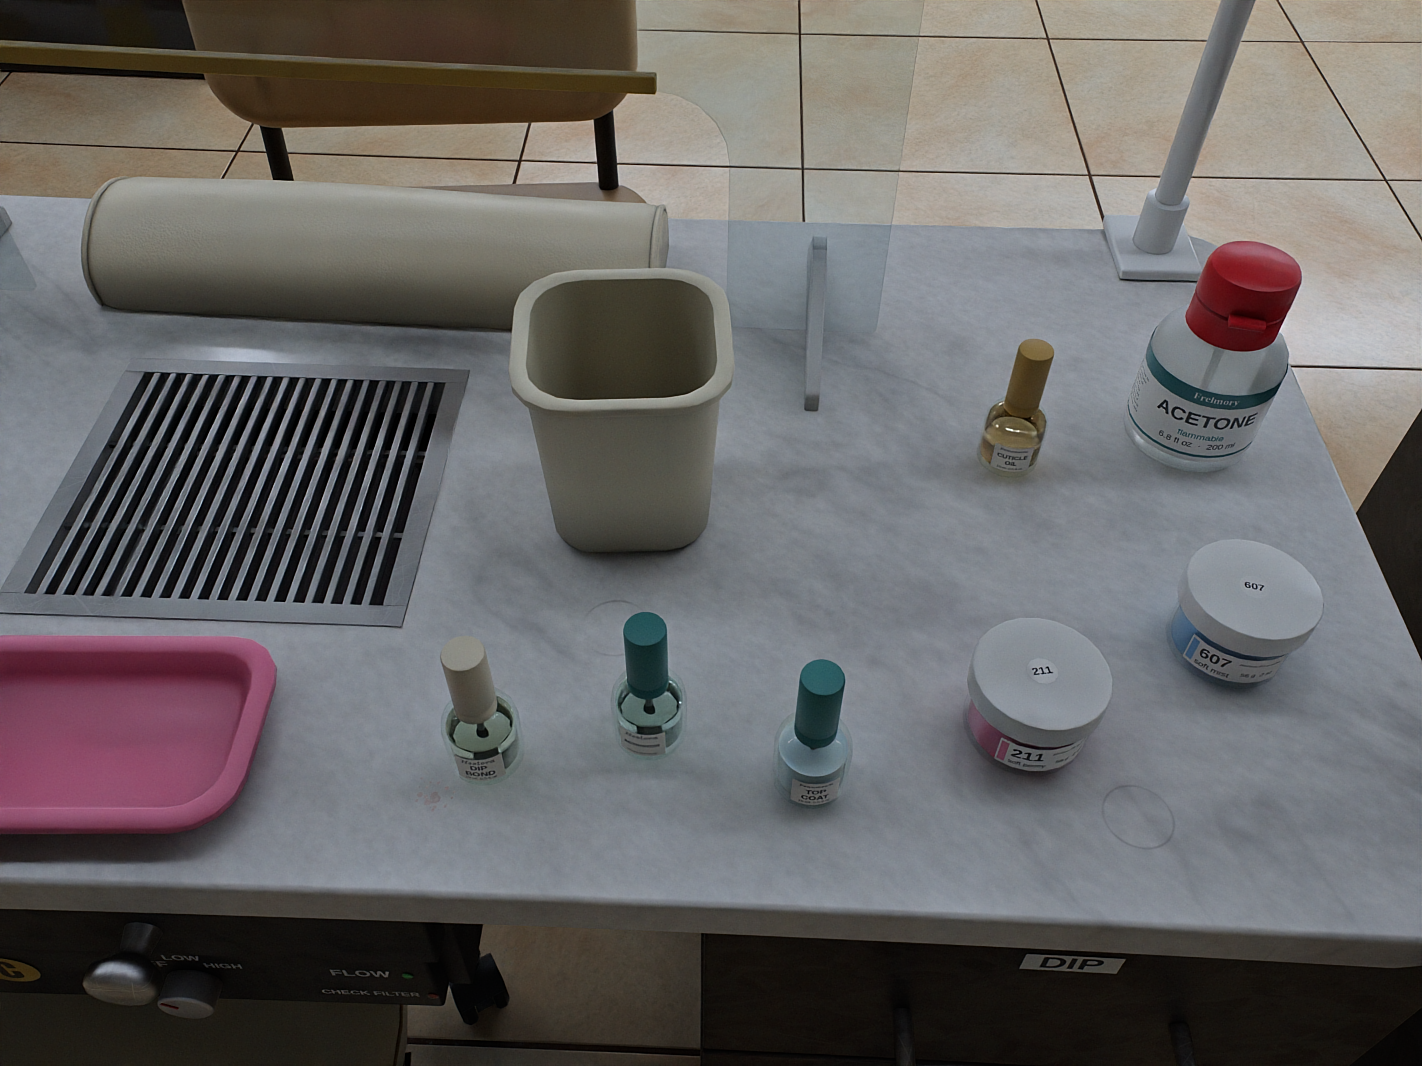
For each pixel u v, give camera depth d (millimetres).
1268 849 489
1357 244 2069
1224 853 488
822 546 597
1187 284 743
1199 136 695
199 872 480
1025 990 535
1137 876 481
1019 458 616
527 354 530
